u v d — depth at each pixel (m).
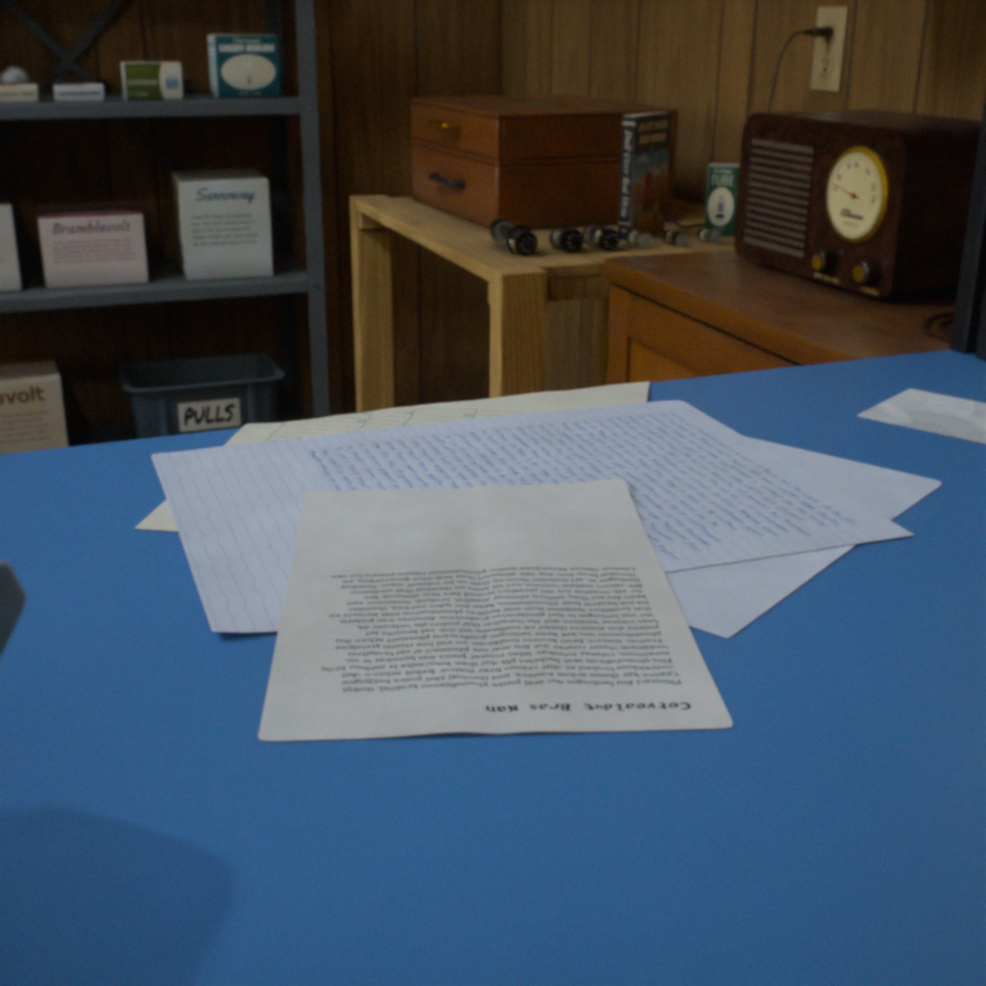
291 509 0.557
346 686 0.413
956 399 0.729
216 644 0.441
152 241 2.834
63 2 2.610
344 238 2.986
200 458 0.620
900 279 1.307
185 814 0.347
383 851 0.333
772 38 1.931
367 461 0.617
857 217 1.331
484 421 0.675
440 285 3.111
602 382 2.485
